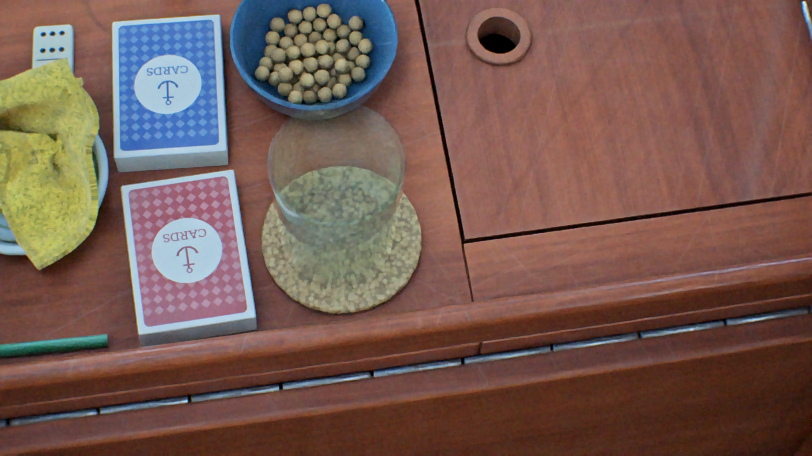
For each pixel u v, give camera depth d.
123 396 0.929
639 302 0.930
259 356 0.910
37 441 0.929
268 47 0.999
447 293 0.955
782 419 1.108
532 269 0.963
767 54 1.029
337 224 0.966
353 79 0.995
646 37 1.031
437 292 0.955
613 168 0.992
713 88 1.017
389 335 0.915
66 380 0.899
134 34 0.998
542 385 0.962
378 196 0.974
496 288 0.957
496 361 0.958
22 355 0.931
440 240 0.969
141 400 0.939
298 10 1.009
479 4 1.036
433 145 0.994
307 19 1.009
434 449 1.037
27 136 0.946
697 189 0.988
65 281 0.951
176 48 0.995
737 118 1.009
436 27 1.028
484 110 1.005
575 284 0.960
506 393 0.964
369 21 1.006
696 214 0.981
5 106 0.922
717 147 1.000
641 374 0.974
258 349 0.907
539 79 1.015
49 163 0.943
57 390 0.909
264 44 1.007
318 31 1.011
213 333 0.935
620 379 0.975
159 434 0.935
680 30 1.034
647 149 0.998
